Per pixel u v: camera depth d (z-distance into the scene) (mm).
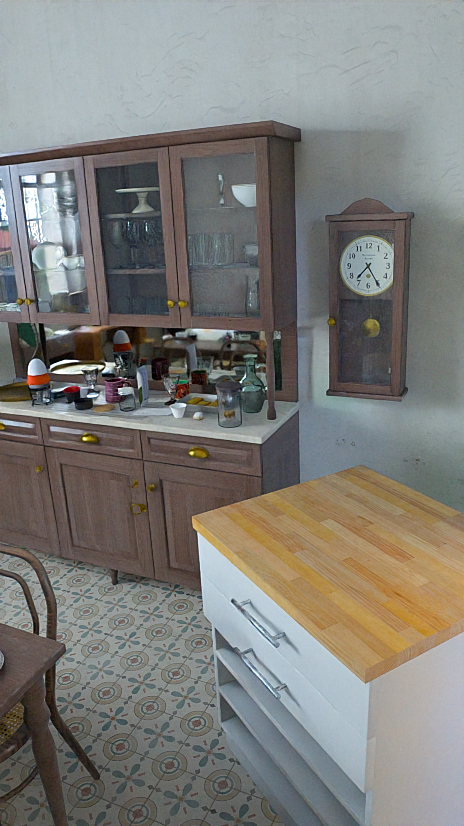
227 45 2506
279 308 2513
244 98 2546
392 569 1489
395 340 2451
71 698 2364
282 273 2510
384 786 1317
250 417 2657
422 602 1357
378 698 1217
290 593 1418
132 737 2170
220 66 2545
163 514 2776
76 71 2826
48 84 2909
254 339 2814
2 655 1482
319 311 2697
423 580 1437
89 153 2582
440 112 2258
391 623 1295
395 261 2358
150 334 3042
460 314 2453
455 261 2400
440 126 2273
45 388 2941
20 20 2865
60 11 2766
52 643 1538
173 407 2717
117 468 2805
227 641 1970
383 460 2783
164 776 2006
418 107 2284
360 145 2414
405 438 2708
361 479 1987
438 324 2501
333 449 2871
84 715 2278
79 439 2854
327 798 1585
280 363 2797
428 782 1409
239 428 2531
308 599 1392
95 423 2758
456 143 2269
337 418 2815
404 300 2427
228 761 2054
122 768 2043
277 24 2399
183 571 2832
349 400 2764
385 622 1299
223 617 1780
